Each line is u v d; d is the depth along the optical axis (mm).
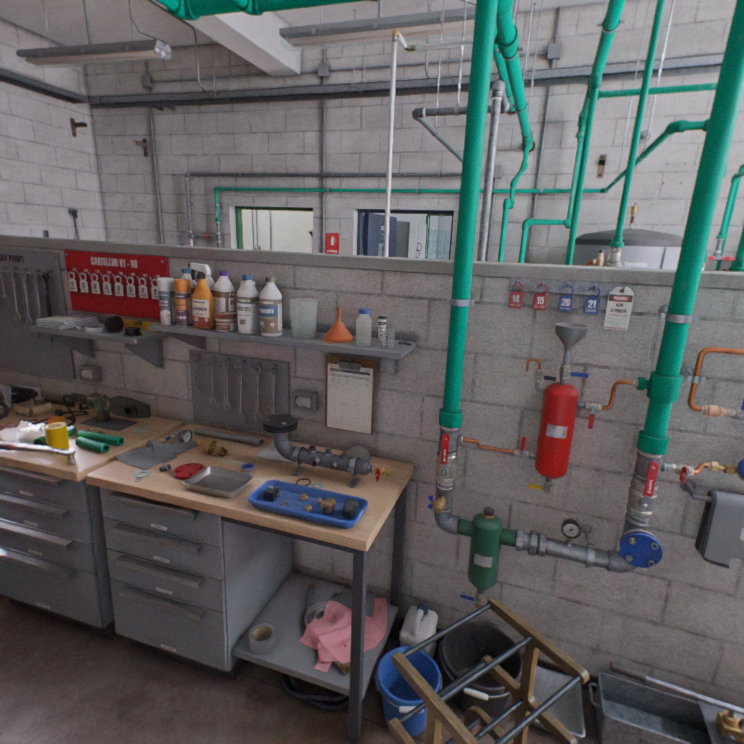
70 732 1847
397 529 2144
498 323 1845
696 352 1656
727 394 1657
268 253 2086
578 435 1848
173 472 1925
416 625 2046
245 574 2017
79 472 1939
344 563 2360
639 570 1897
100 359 2561
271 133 4895
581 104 3982
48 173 5155
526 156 3914
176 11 2238
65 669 2097
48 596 2239
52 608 2250
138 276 2335
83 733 1844
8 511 2185
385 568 2288
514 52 2087
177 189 5404
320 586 2353
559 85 4001
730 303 1593
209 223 5376
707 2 3600
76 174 5445
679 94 3768
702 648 1892
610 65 3575
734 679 1881
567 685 1304
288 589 2327
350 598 2284
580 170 1834
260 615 2166
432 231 8565
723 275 1576
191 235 5398
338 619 2116
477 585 1879
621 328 1676
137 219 5674
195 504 1765
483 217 1978
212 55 4509
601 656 2036
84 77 5421
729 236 3875
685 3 3639
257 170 5039
